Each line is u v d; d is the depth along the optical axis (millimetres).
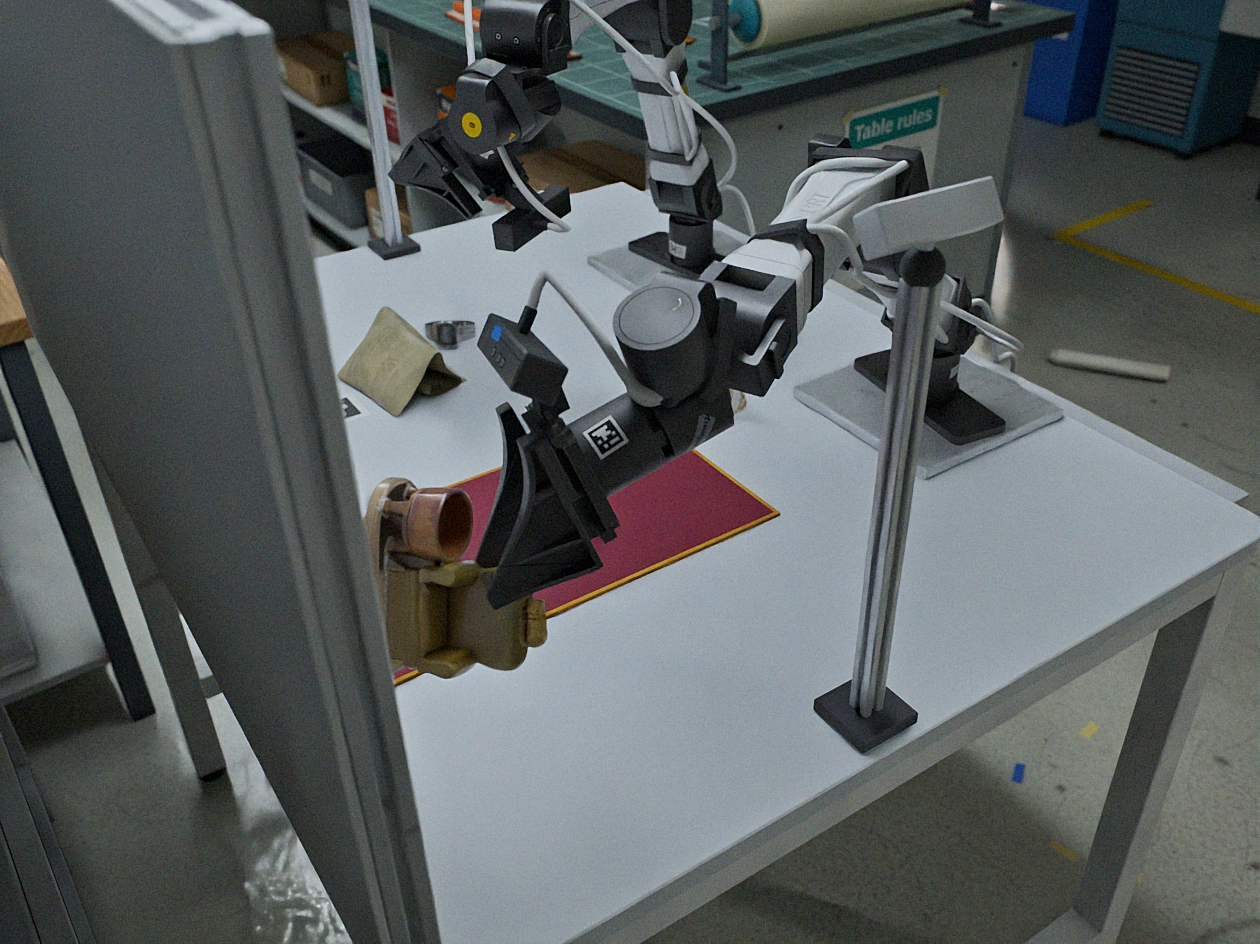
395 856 653
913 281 717
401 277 1657
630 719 946
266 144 423
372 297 1604
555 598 1066
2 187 1151
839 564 1106
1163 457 1253
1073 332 3296
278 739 760
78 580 2197
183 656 1844
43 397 1753
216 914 1780
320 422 489
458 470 1249
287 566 523
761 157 2337
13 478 2484
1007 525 1153
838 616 1045
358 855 630
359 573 537
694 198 1530
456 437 1303
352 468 508
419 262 1699
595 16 1162
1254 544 1132
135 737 2082
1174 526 1147
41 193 870
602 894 810
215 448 584
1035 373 3108
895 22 2482
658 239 1695
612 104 2138
